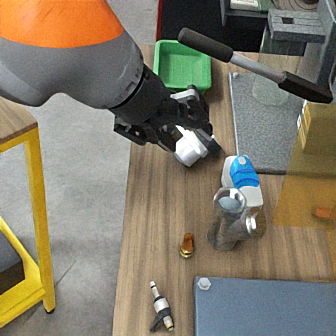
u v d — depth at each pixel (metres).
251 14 1.697
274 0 1.441
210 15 2.173
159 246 0.927
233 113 1.180
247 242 0.952
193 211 0.989
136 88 0.691
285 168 1.073
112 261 1.910
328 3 1.102
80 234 1.978
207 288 0.843
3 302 1.603
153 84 0.708
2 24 0.562
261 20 1.620
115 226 2.020
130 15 3.084
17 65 0.574
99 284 1.840
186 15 2.170
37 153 1.310
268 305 0.834
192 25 2.200
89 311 1.766
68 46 0.577
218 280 0.857
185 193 1.018
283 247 0.952
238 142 1.114
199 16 2.174
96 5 0.597
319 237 0.976
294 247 0.954
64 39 0.572
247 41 2.252
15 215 2.009
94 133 2.365
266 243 0.954
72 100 2.506
